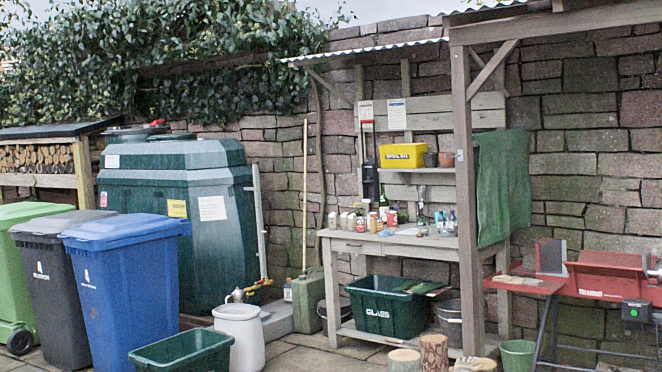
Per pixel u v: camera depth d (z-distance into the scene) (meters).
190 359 3.790
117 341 4.110
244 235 5.027
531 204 4.002
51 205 5.156
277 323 4.923
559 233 4.059
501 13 3.688
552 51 3.937
